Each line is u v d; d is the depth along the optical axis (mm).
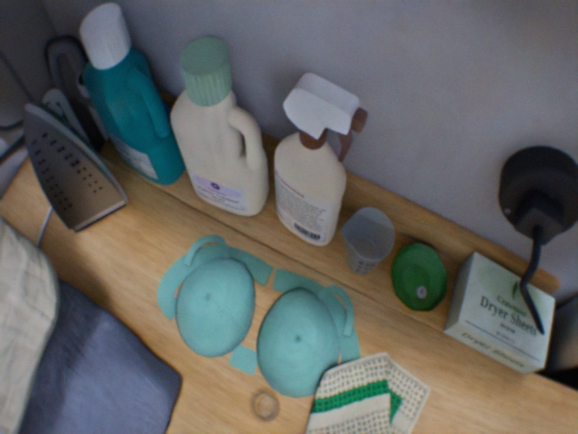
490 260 529
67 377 420
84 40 417
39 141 407
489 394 501
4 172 619
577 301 472
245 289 545
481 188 461
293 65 460
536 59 290
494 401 496
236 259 583
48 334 304
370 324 550
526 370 493
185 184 641
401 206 551
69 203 520
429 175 495
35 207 619
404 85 403
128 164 649
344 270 584
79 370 429
